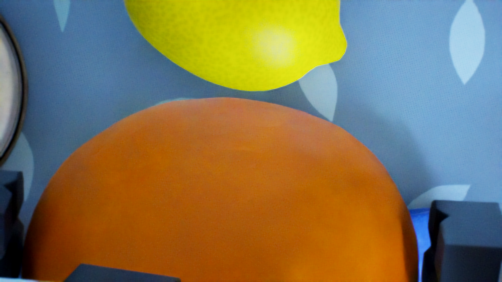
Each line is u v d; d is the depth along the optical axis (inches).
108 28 18.19
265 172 7.72
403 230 8.10
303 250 7.55
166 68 18.22
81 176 8.04
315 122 8.23
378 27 18.28
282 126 8.01
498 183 18.35
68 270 7.81
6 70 17.31
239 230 7.55
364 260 7.72
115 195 7.79
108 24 18.19
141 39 18.20
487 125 18.34
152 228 7.63
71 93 18.19
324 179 7.79
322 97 18.27
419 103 18.31
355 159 8.04
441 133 18.32
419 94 18.31
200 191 7.67
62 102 18.19
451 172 18.34
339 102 18.28
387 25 18.28
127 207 7.72
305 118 8.23
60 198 8.08
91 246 7.72
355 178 7.92
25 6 18.15
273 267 7.50
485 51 18.32
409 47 18.29
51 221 8.05
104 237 7.70
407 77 18.30
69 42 18.18
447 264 7.89
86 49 18.18
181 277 7.51
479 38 18.31
